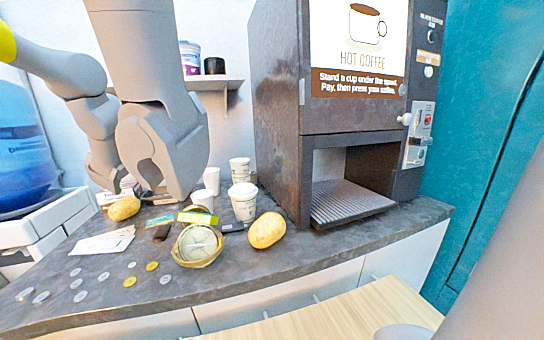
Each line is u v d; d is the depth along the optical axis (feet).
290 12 1.043
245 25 2.321
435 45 1.266
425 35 1.210
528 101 1.125
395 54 1.180
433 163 1.894
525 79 1.122
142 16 0.333
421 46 1.228
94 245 1.333
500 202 1.328
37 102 1.881
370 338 0.717
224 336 0.787
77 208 1.927
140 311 0.884
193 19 2.131
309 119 1.144
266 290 1.104
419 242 1.530
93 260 1.176
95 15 0.311
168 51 0.417
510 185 1.260
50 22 1.700
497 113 1.280
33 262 1.673
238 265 1.139
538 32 1.064
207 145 0.753
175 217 1.785
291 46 1.113
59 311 0.788
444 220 1.578
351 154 2.098
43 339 0.780
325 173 2.188
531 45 1.088
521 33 1.116
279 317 0.870
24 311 0.784
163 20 0.370
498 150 1.306
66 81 0.673
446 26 1.506
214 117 2.583
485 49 1.282
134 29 0.339
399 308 0.829
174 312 0.959
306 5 0.928
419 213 1.538
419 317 0.765
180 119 0.542
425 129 1.485
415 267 1.680
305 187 1.291
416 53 1.233
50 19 1.692
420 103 1.377
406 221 1.444
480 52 1.314
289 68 1.194
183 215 1.223
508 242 0.175
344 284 1.343
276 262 1.147
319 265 1.160
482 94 1.355
